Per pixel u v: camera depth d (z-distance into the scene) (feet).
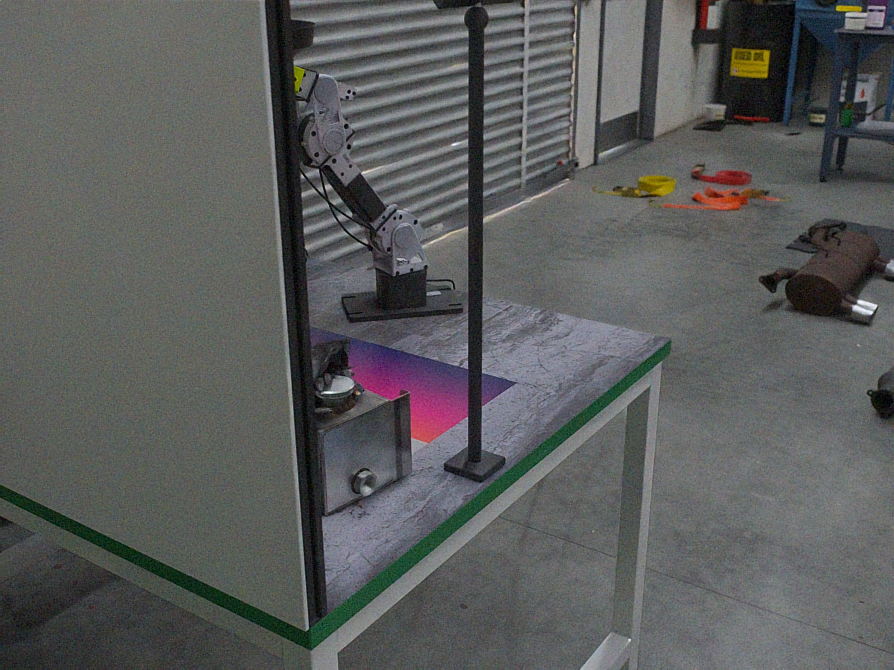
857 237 14.974
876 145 23.404
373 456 4.199
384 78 14.920
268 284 2.989
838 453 10.096
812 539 8.714
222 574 3.601
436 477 4.371
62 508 4.092
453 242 16.648
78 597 8.028
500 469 4.431
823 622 7.693
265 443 3.231
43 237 3.562
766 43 25.166
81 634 7.613
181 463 3.526
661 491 9.455
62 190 3.412
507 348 5.662
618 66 22.367
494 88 17.462
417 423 4.829
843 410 10.966
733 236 16.875
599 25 20.575
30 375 3.905
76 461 3.916
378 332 5.888
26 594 8.065
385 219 5.857
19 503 4.326
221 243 3.047
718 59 26.596
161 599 8.001
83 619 7.776
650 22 22.988
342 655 7.386
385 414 4.186
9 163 3.536
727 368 11.995
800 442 10.311
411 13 15.074
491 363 5.474
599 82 20.996
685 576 8.241
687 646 7.453
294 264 3.016
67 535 4.247
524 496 9.389
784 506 9.202
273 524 3.342
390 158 15.447
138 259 3.298
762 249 16.217
